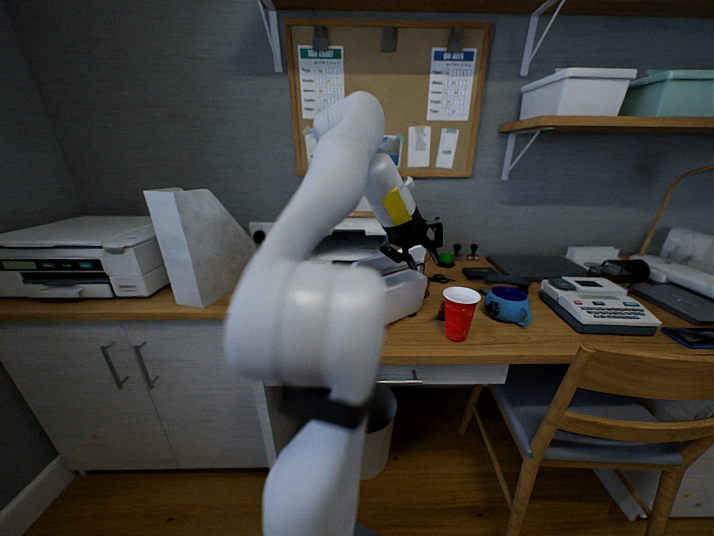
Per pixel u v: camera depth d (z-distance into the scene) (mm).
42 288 769
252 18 875
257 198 1087
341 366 173
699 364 488
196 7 862
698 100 772
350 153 305
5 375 853
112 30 879
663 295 803
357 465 234
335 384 185
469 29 887
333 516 228
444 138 1006
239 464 1010
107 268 757
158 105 960
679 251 1083
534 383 880
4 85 851
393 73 928
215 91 947
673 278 857
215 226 764
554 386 869
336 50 900
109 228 857
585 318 648
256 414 916
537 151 1041
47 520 919
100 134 990
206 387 867
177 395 877
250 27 883
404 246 553
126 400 881
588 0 802
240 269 878
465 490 1012
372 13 876
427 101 961
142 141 1002
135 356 820
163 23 875
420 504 970
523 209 1124
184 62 915
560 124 772
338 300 175
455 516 938
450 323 619
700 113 785
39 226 873
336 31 882
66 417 904
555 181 1085
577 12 868
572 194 1105
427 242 552
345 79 932
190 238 694
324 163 287
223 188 1070
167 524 912
